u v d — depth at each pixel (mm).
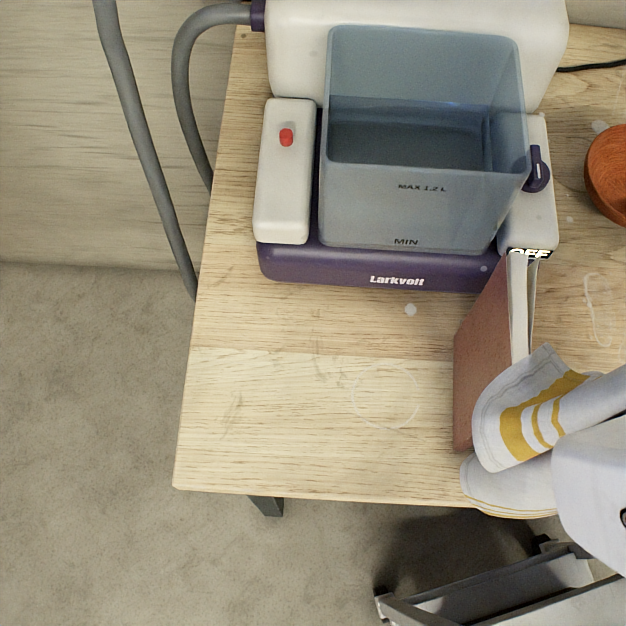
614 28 760
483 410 391
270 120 558
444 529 1308
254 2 580
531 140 552
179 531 1305
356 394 578
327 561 1284
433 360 591
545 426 352
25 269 1530
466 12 493
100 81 919
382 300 613
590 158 631
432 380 583
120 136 1043
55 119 1007
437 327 603
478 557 1287
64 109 983
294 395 578
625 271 626
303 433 565
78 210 1283
